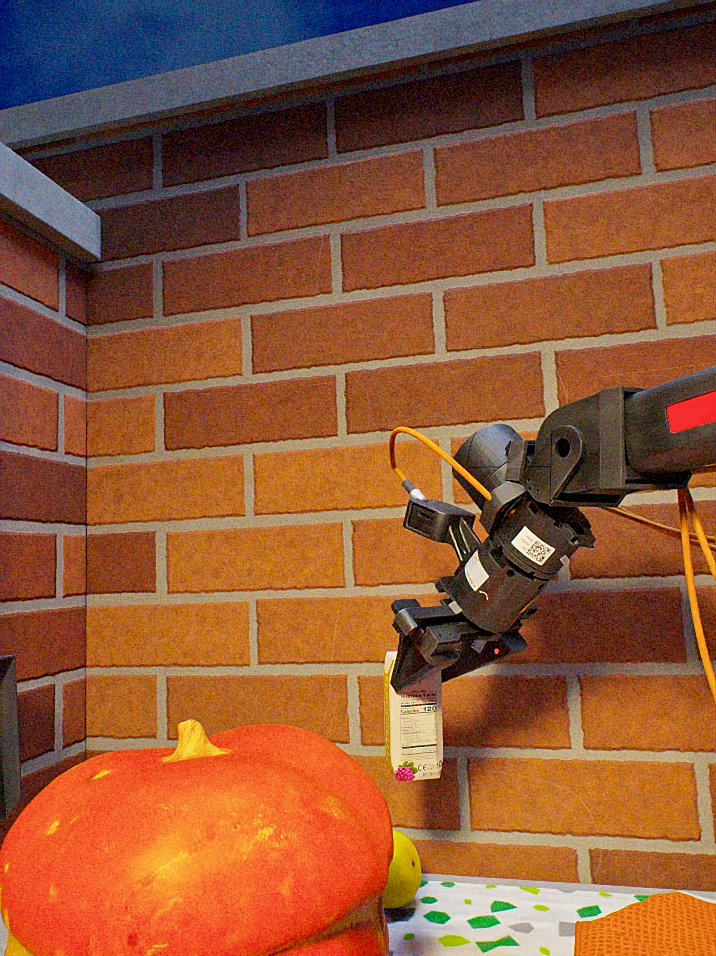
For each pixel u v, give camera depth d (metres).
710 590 0.721
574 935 0.616
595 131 0.797
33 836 0.427
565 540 0.517
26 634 0.787
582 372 0.774
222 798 0.394
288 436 0.851
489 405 0.795
